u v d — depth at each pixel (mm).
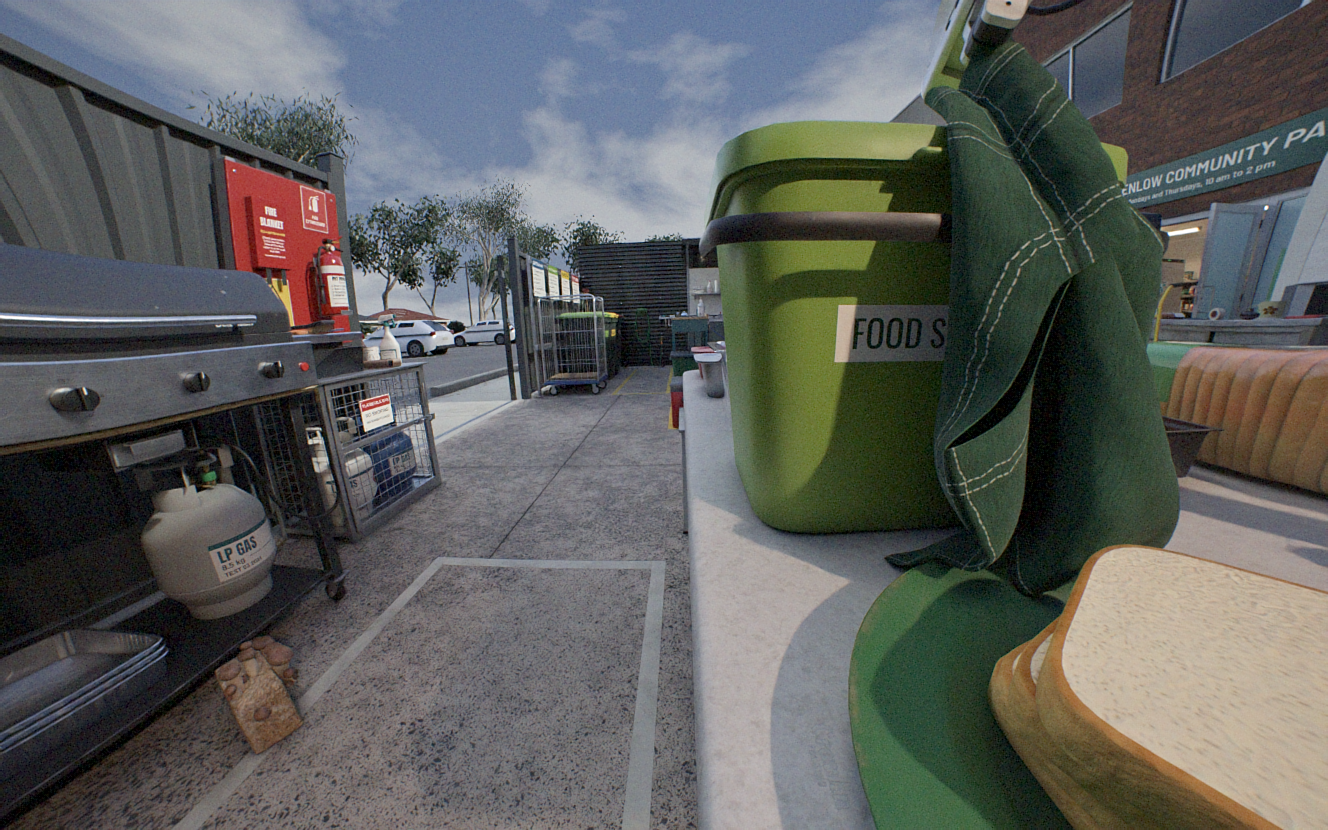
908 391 215
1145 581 102
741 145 186
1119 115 5129
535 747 780
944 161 172
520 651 1054
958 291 161
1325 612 83
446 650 1046
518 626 1152
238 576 924
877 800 83
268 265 1496
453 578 1382
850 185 186
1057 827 81
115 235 1023
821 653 155
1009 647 139
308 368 1036
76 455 599
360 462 1714
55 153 918
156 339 684
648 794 686
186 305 752
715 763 114
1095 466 136
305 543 1582
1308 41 3459
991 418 187
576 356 5631
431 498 2074
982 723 111
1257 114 3722
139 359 613
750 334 227
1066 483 148
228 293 875
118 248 1032
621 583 1358
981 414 147
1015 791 91
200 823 560
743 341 242
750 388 242
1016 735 95
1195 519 217
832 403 219
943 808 80
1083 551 138
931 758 94
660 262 7494
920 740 99
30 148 885
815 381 215
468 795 668
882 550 225
